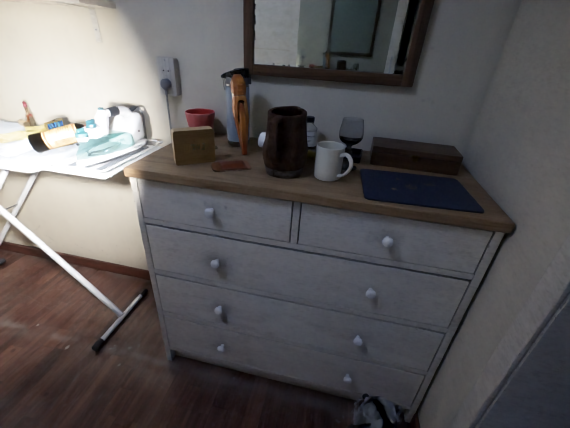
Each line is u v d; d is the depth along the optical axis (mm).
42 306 1547
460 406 834
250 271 969
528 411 680
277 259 921
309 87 1080
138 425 1101
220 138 1172
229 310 1080
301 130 807
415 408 1107
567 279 524
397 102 1040
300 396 1219
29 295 1606
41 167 954
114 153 1015
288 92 1104
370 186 832
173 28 1087
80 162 930
